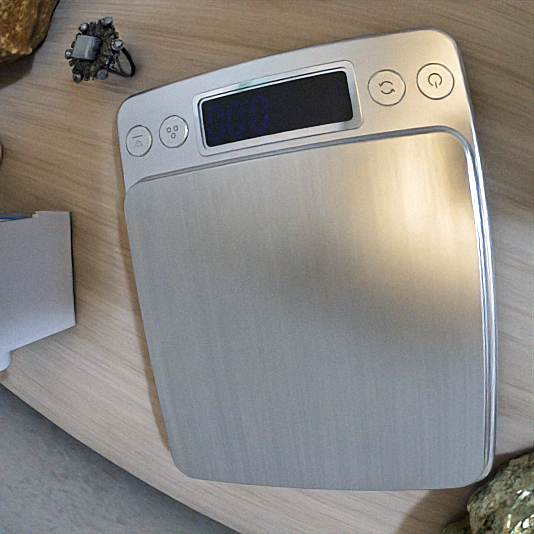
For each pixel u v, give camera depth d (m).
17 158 0.211
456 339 0.134
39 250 0.184
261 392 0.158
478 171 0.131
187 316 0.164
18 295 0.174
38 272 0.184
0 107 0.212
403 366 0.140
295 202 0.144
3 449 0.209
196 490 0.203
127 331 0.201
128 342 0.202
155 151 0.167
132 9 0.177
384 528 0.174
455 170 0.127
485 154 0.142
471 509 0.146
